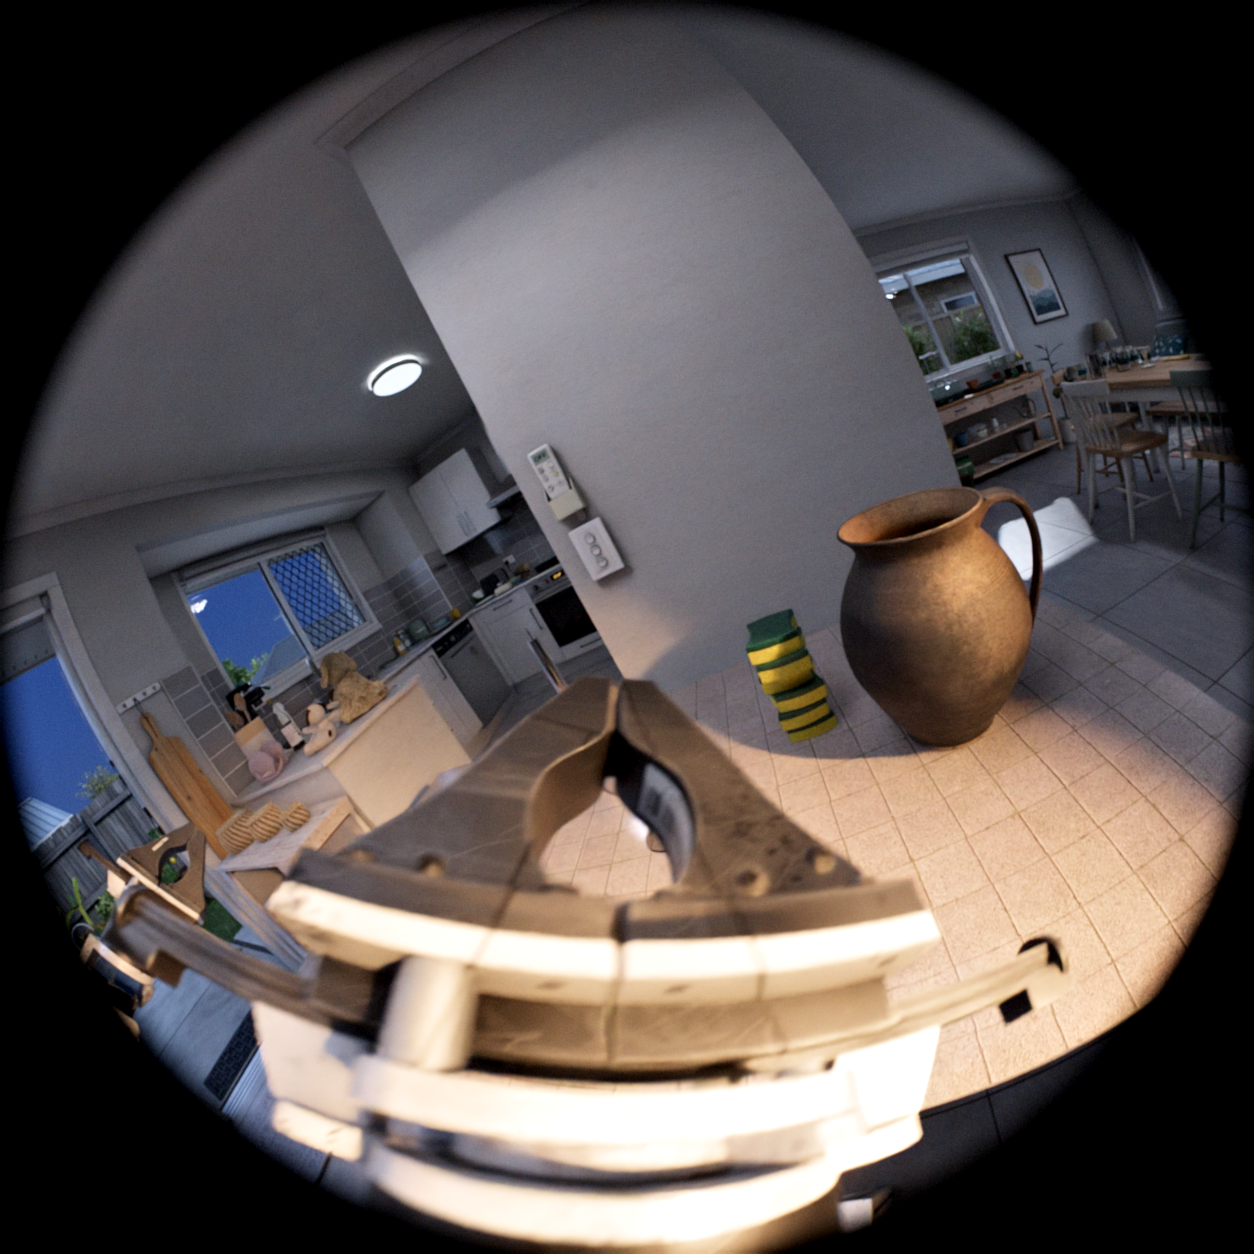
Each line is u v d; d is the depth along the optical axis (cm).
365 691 155.9
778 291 68.3
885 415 74.2
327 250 96.3
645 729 9.2
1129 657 32.9
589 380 79.7
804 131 117.7
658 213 64.7
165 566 163.5
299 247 86.6
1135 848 18.9
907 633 35.1
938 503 40.2
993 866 27.6
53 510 80.8
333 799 119.7
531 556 399.3
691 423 80.6
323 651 273.9
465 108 54.6
